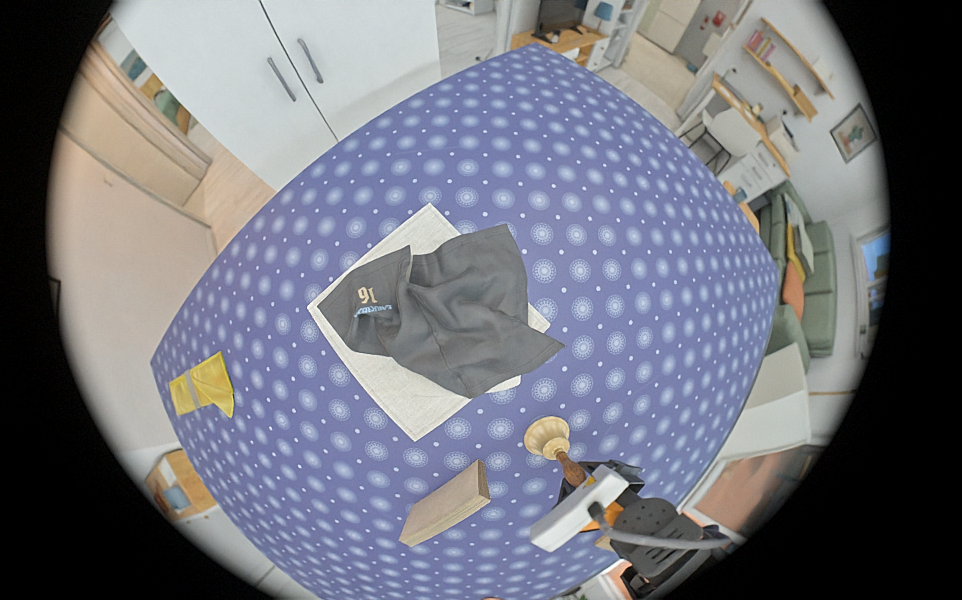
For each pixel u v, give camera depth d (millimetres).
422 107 561
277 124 482
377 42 517
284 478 226
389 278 402
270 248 421
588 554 146
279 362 335
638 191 476
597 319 376
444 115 549
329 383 330
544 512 226
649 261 414
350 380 335
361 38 475
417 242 429
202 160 1550
